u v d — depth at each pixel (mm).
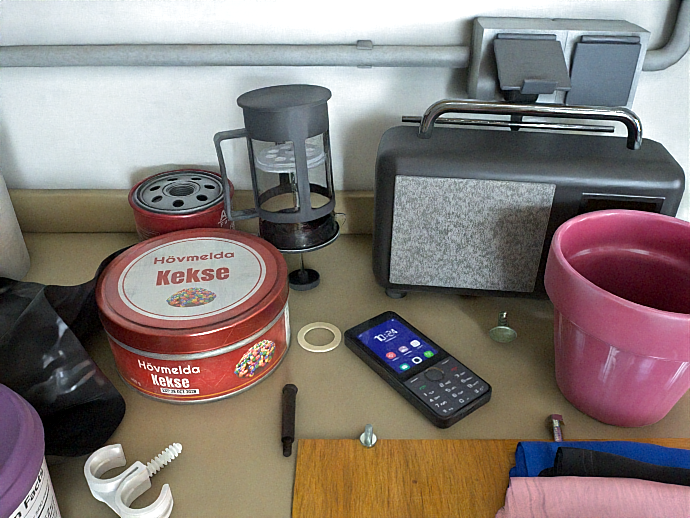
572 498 372
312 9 568
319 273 621
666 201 488
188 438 441
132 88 609
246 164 656
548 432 448
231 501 397
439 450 431
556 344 465
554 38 522
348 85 608
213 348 442
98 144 642
